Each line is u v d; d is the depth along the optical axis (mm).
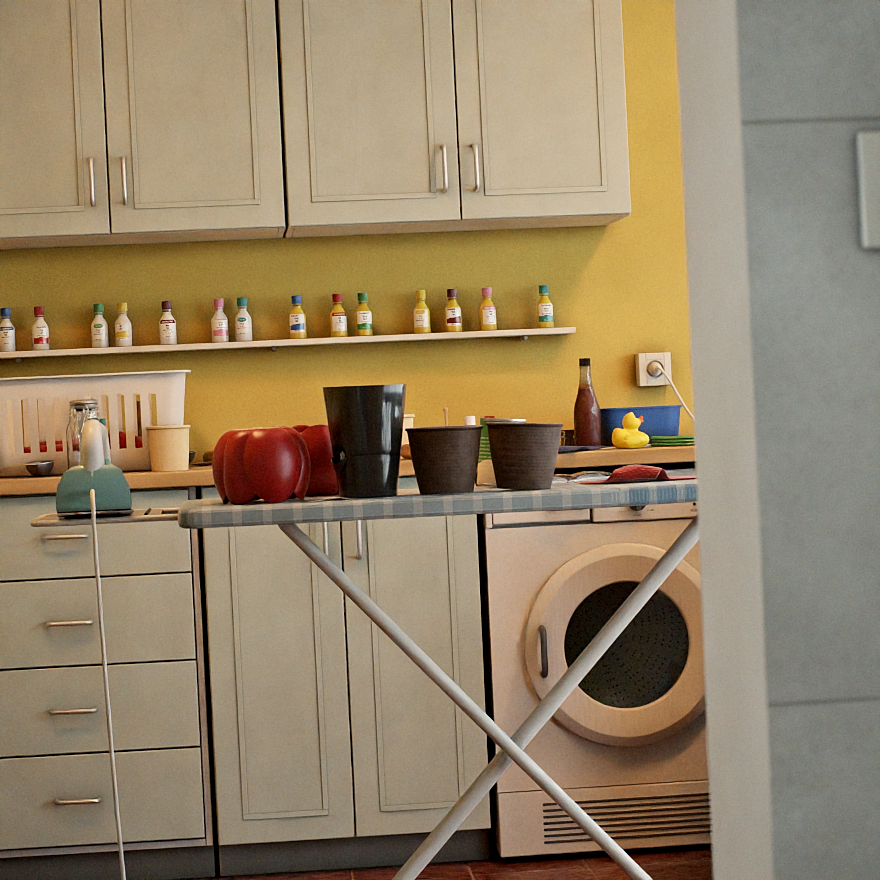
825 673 1533
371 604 3475
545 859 4934
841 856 1536
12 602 4793
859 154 1525
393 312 5461
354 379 5454
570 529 4906
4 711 4793
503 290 5486
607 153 5182
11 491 4769
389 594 4867
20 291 5378
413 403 5468
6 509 4789
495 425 3399
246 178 5107
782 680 1531
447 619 4879
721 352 1619
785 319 1528
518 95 5162
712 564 1683
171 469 4850
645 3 5510
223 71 5099
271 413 5437
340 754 4861
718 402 1636
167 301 5350
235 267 5425
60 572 4801
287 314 5438
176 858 4899
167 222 5091
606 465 4888
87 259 5392
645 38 5511
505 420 3538
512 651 4897
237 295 5426
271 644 4845
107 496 3341
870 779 1537
